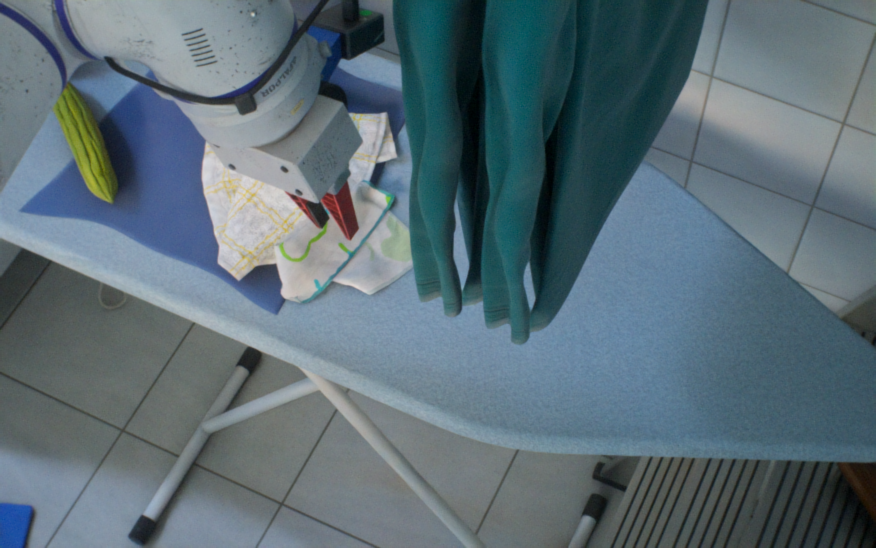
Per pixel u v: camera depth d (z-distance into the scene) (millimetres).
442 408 1288
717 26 1424
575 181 1016
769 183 1581
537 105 831
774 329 1336
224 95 870
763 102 1482
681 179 1646
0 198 1418
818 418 1283
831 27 1355
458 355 1319
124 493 2188
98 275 1379
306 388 1907
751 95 1482
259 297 1353
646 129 1245
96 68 1517
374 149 1444
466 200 1080
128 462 2218
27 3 838
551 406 1289
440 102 861
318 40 978
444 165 928
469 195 1072
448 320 1340
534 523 2165
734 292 1359
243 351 2333
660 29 1134
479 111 978
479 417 1283
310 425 2257
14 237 1402
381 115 1467
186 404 2277
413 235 1035
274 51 868
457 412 1285
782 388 1301
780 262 1686
